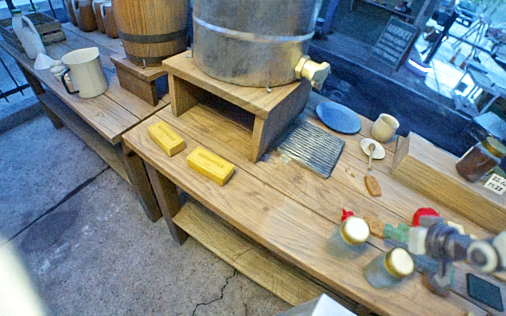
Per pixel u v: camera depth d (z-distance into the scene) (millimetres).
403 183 699
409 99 3127
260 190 604
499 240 238
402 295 452
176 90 676
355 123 868
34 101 1725
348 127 848
